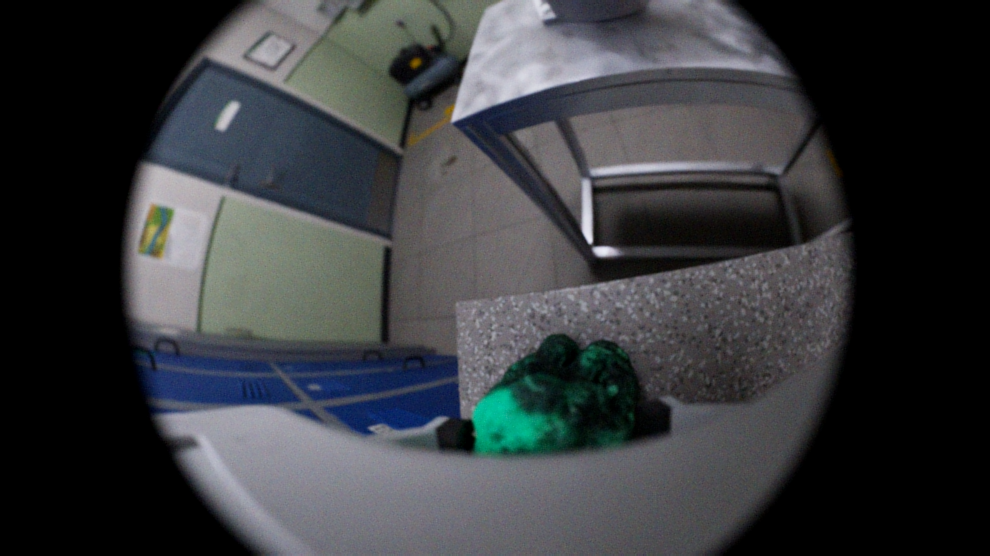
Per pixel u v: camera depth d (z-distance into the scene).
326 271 1.339
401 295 1.656
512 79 0.224
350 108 1.549
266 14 0.625
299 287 1.167
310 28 1.043
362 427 0.259
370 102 1.733
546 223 1.144
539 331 0.146
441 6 1.205
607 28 0.164
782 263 0.068
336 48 1.345
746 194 0.619
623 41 0.153
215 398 0.190
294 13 0.811
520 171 0.368
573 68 0.182
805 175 0.396
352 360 0.917
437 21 1.352
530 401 0.071
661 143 0.866
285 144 1.121
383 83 1.868
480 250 1.336
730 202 0.667
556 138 1.187
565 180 1.123
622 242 0.931
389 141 1.917
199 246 0.646
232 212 0.823
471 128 0.278
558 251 1.088
